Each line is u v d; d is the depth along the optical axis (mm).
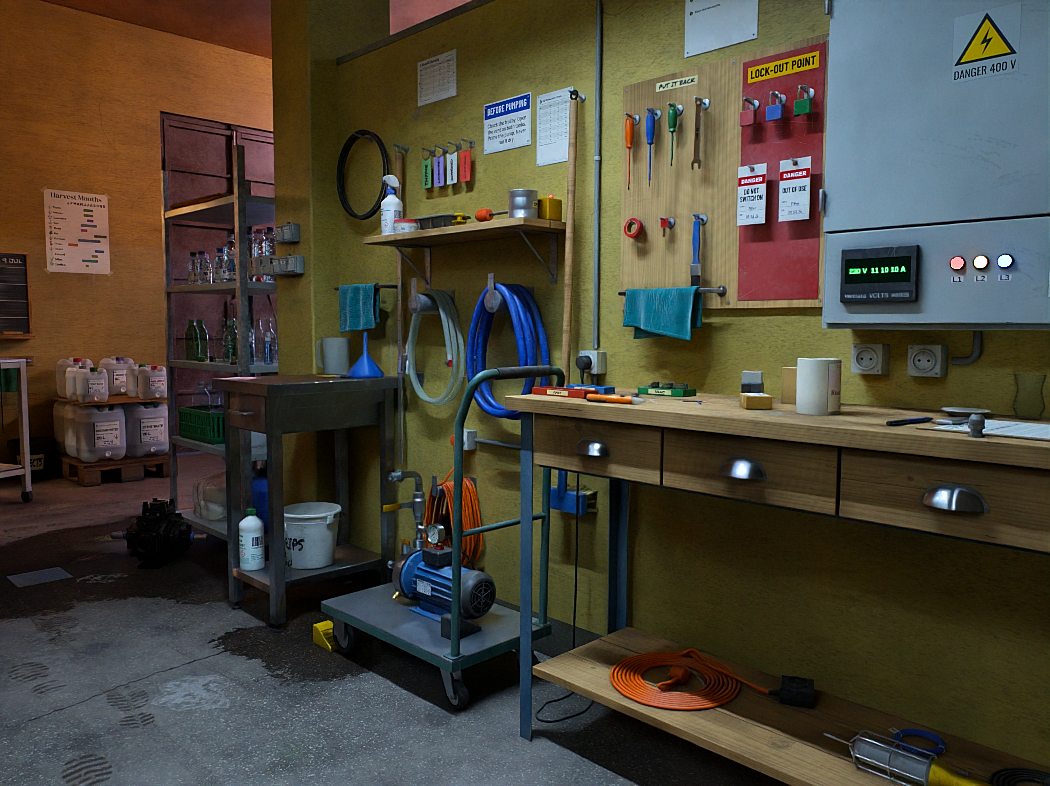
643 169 2213
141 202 6180
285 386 2710
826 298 1711
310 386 2776
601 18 2296
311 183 3226
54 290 5798
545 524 2377
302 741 2057
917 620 1775
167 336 3970
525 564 2036
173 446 4047
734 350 2060
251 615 2948
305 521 2936
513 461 2661
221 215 3821
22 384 4741
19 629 2805
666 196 2164
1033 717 1625
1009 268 1467
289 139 3316
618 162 2290
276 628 2791
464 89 2735
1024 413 1608
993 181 1477
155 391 5570
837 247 1689
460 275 2800
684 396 2004
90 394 5282
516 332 2428
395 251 3059
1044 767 1578
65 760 1963
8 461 5658
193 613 2966
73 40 5791
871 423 1473
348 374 3026
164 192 3945
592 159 2356
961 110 1509
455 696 2218
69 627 2824
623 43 2255
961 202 1517
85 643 2684
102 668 2489
